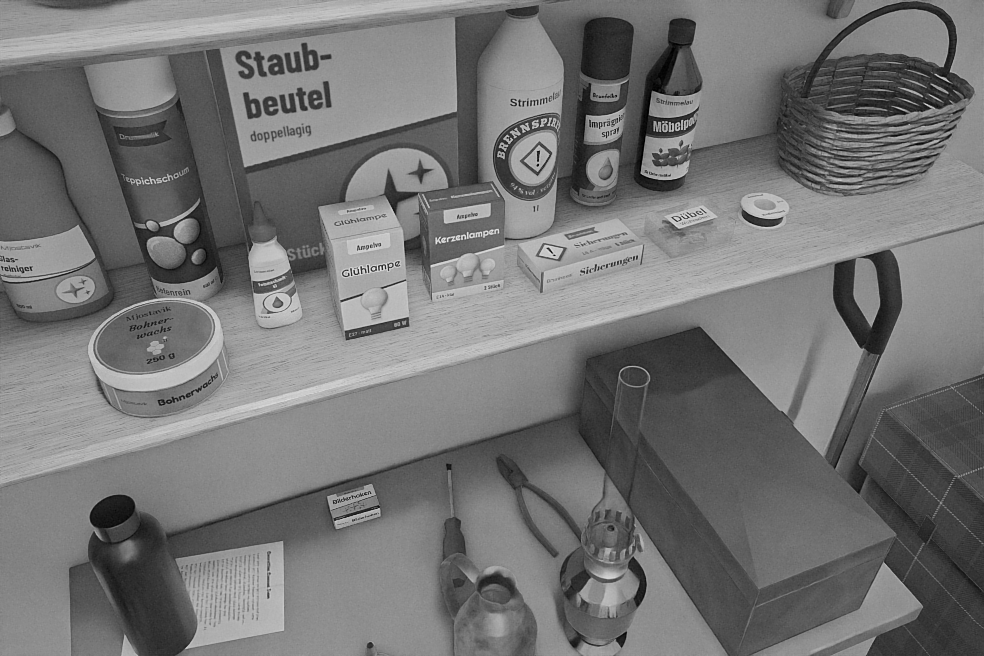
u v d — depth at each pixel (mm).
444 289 818
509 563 1067
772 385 1458
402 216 862
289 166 784
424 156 829
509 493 1151
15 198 717
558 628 1000
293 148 775
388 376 751
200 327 721
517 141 831
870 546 924
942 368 1649
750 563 901
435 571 1057
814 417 1577
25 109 742
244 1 542
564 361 1212
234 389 730
